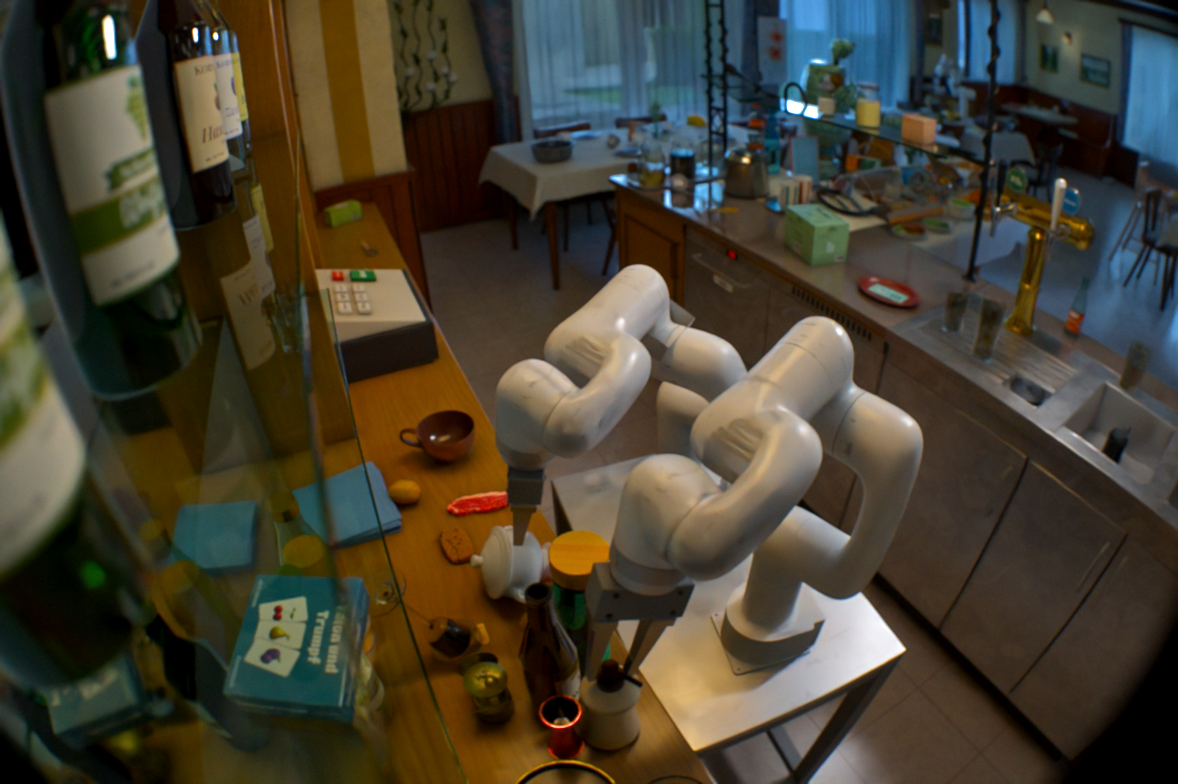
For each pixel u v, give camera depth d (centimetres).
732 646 81.6
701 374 79.8
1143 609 73.3
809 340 57.6
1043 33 664.7
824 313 172.9
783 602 75.7
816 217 184.6
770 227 214.7
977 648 124.5
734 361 81.2
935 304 156.0
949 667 137.5
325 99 255.6
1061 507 99.8
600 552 65.3
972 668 131.7
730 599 84.9
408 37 437.0
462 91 471.1
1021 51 690.4
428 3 431.1
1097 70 592.1
